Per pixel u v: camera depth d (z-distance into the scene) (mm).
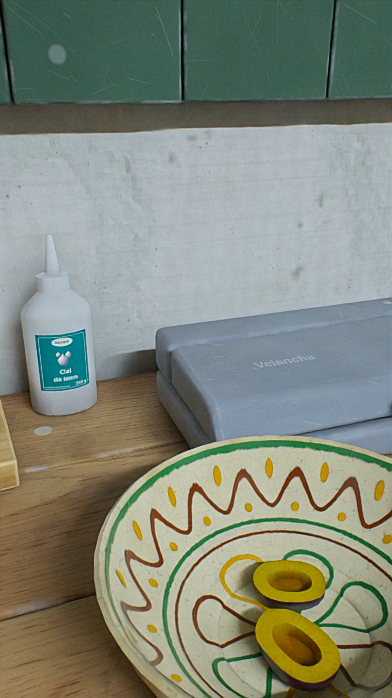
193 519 347
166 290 575
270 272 607
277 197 579
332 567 340
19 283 526
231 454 363
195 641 293
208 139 535
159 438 483
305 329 504
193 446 445
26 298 533
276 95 502
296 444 366
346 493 358
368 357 462
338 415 424
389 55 523
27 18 422
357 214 621
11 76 433
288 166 571
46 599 336
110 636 314
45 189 505
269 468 367
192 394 429
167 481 341
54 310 478
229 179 556
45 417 513
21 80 435
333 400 424
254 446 366
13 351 548
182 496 347
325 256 621
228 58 478
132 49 452
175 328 504
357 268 644
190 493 351
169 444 480
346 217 615
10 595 338
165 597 305
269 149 559
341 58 509
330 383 428
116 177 525
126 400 540
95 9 434
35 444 475
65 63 440
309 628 293
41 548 371
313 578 323
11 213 504
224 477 362
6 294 526
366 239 636
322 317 528
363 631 308
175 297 581
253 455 366
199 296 590
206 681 268
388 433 441
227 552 343
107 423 504
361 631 308
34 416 515
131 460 456
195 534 343
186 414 456
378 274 659
